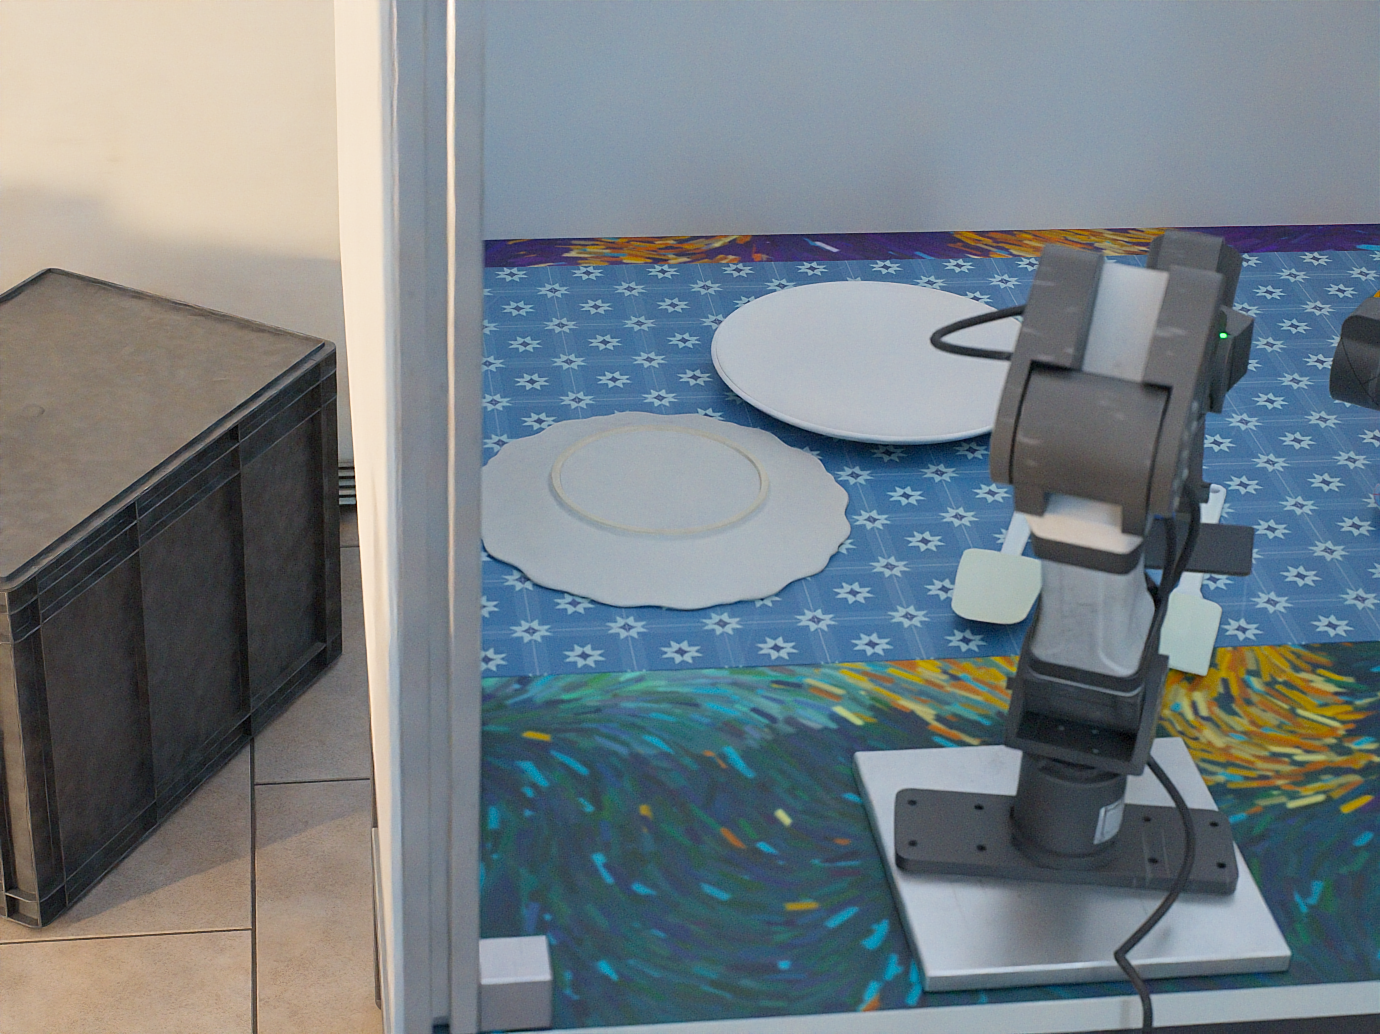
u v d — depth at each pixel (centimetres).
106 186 316.2
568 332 216.5
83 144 313.1
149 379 290.4
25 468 272.7
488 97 224.6
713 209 232.8
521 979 142.8
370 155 130.4
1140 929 149.3
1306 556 191.3
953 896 153.9
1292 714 174.1
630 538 185.3
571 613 180.5
